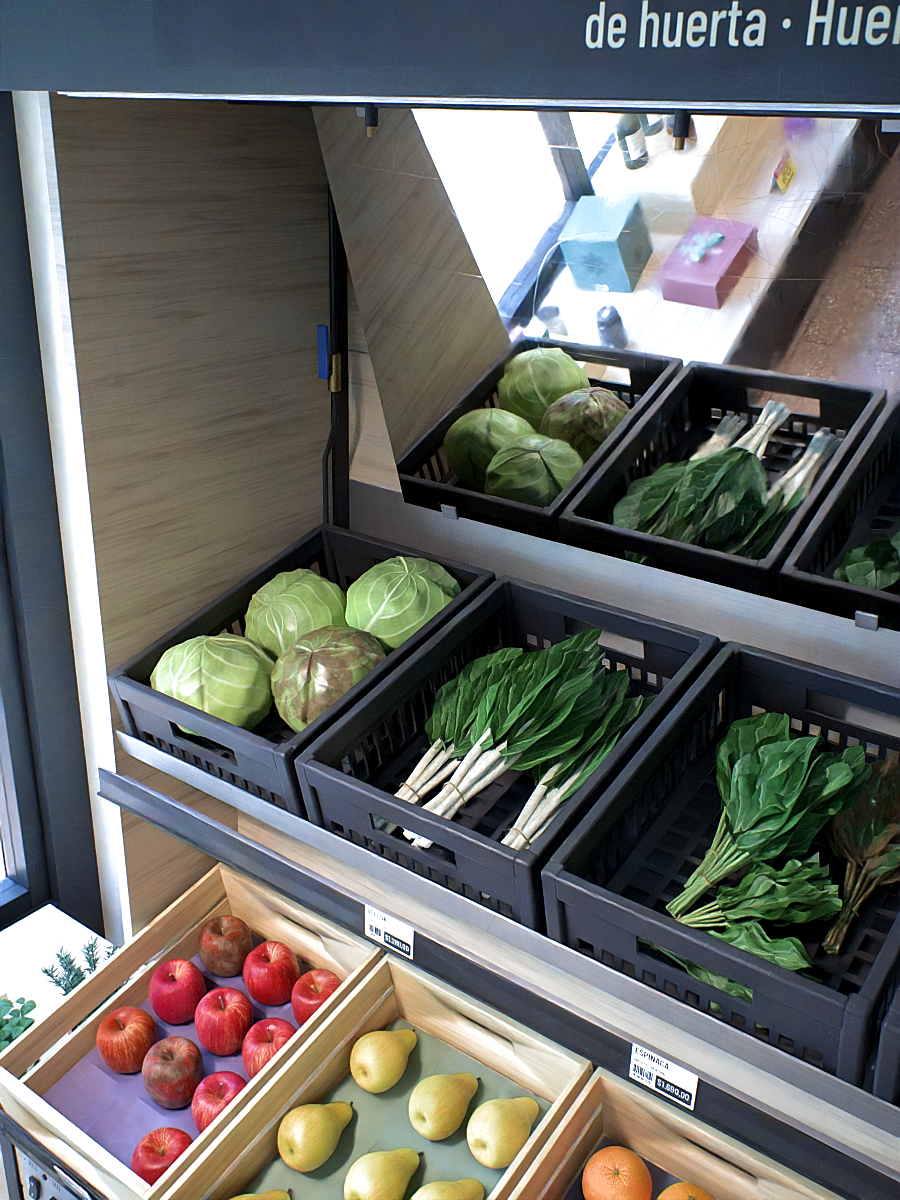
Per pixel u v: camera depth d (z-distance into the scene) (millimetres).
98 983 1498
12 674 2262
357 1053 1404
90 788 2452
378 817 1252
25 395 2097
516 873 1073
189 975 1526
